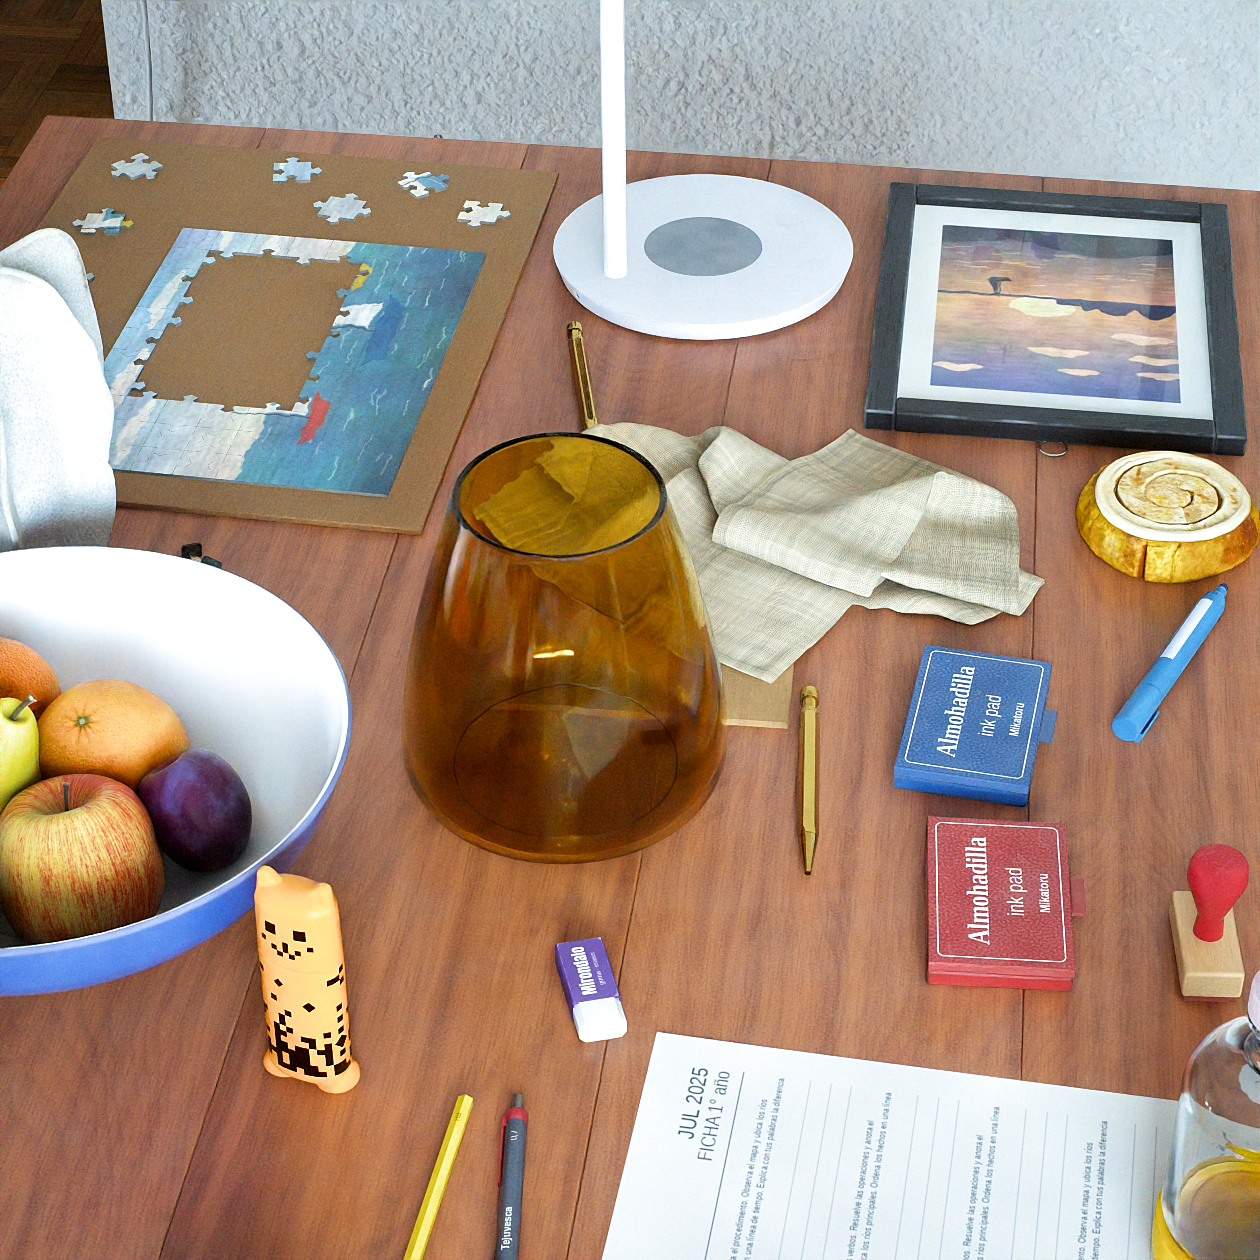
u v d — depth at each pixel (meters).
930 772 1.382
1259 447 1.636
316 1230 1.170
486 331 1.728
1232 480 1.557
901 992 1.282
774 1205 1.181
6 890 1.251
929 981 1.284
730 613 1.497
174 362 1.700
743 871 1.346
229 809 1.280
